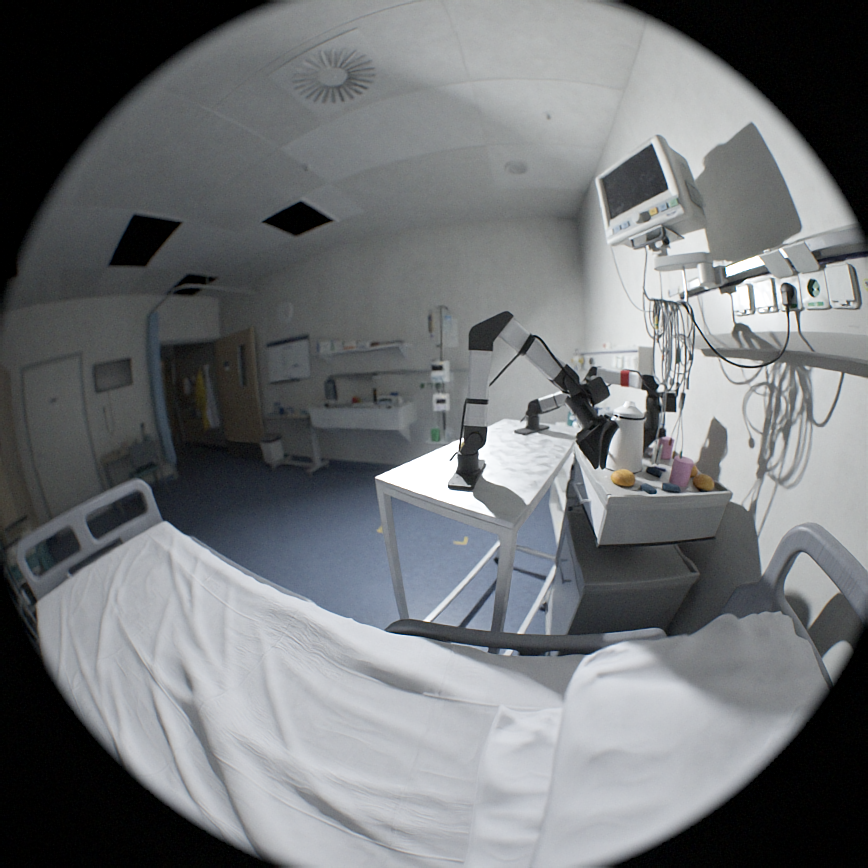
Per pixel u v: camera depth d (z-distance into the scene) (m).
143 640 0.245
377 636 0.472
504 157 1.299
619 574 0.686
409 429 3.150
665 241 0.515
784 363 0.307
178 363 4.232
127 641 0.207
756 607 0.223
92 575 0.299
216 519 2.083
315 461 3.275
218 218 1.403
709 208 0.416
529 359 0.661
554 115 0.784
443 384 2.599
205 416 4.059
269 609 0.485
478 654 0.422
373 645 0.439
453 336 2.773
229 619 0.425
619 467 0.748
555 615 0.964
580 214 1.910
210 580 0.530
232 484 2.900
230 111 0.410
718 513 0.506
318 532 2.075
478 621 1.254
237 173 0.972
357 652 0.406
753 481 0.439
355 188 1.624
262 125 0.640
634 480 0.648
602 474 0.749
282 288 3.114
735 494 0.516
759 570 0.336
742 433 0.504
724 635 0.139
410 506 2.531
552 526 2.082
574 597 0.754
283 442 3.758
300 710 0.268
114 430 1.877
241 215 1.516
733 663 0.097
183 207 1.005
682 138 0.326
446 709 0.308
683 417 0.863
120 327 1.763
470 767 0.197
